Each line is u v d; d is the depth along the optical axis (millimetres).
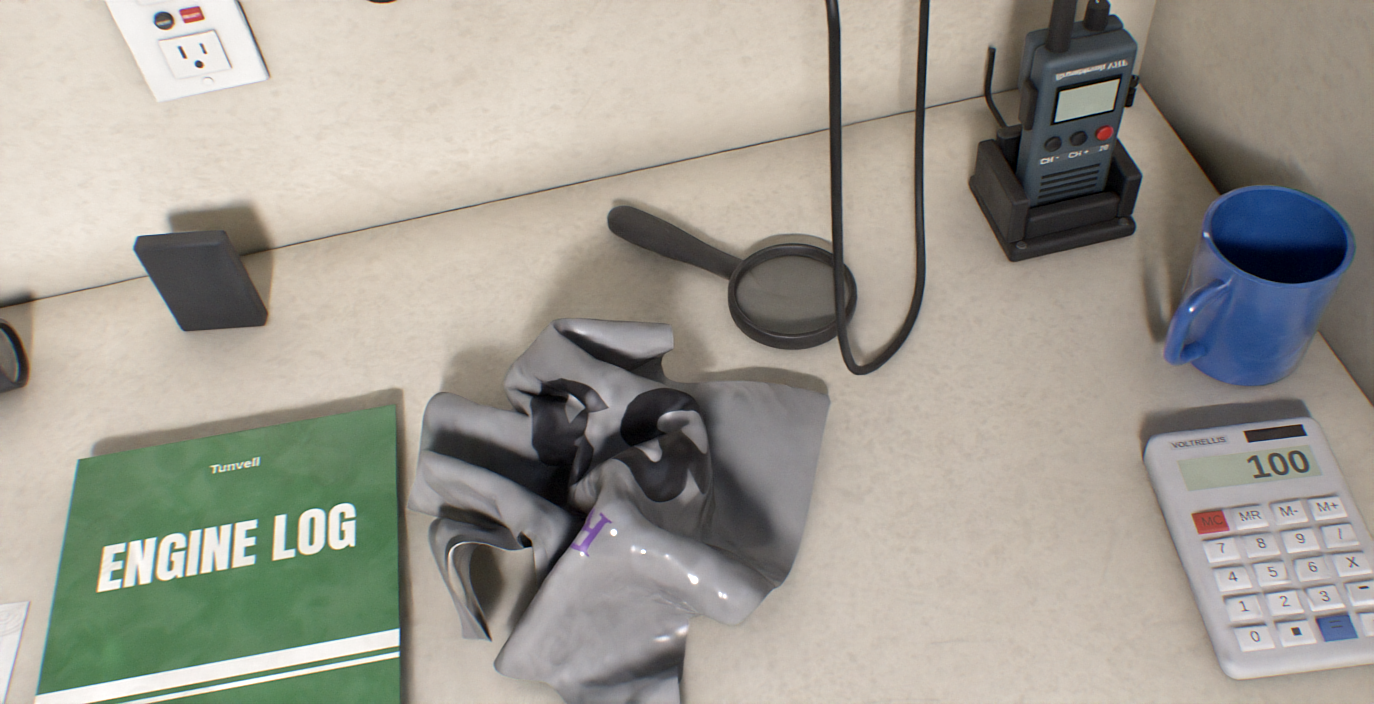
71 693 684
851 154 934
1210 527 700
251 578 721
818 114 943
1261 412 768
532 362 716
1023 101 792
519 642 651
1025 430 771
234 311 851
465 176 908
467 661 700
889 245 875
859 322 833
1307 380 781
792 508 738
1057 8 742
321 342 853
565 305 860
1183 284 835
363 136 861
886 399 793
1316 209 746
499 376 825
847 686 677
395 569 719
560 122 892
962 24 912
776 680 681
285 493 757
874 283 854
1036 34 776
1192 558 694
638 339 729
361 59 816
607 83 876
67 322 880
